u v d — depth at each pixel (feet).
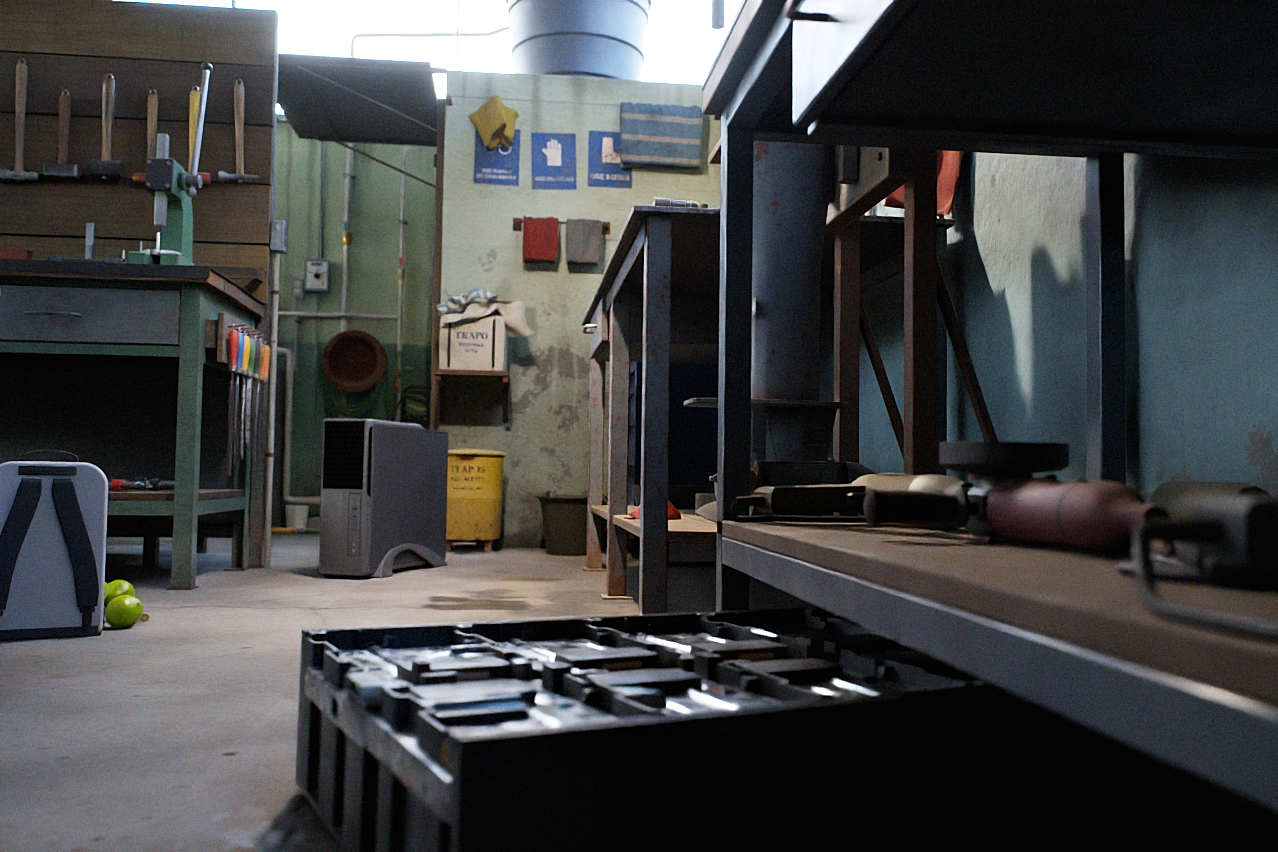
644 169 15.747
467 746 2.186
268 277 11.883
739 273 4.958
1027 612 1.967
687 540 6.922
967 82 3.341
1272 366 4.265
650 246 6.966
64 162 11.550
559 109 15.639
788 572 3.688
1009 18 2.872
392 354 20.033
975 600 2.190
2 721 4.569
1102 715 1.711
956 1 2.775
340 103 17.344
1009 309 6.565
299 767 3.573
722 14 15.731
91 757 4.026
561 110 15.642
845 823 2.635
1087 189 5.299
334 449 10.718
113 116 11.627
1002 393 6.637
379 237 20.104
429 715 2.516
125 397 11.699
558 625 4.046
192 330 9.681
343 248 20.017
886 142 5.120
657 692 2.825
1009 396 6.541
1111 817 3.089
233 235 11.822
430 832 2.380
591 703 2.885
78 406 11.637
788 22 3.845
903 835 2.721
